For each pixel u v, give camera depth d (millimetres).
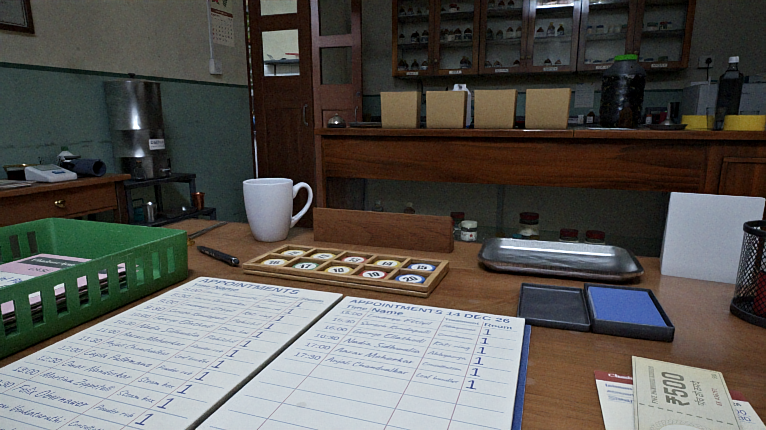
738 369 407
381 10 4846
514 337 440
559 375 398
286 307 506
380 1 4831
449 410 331
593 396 369
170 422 316
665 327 452
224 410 332
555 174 1844
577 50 4319
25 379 368
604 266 682
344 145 2117
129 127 2330
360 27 4132
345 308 508
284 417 324
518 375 393
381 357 404
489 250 746
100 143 2419
